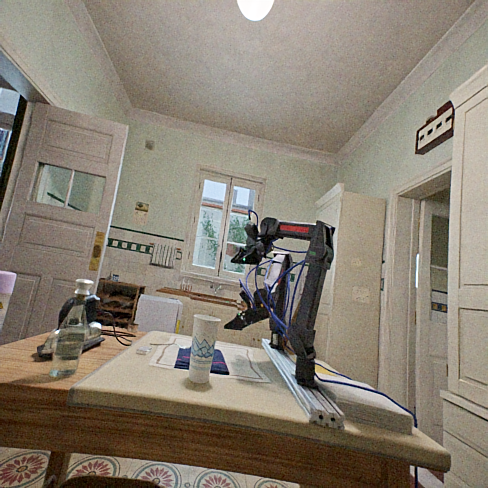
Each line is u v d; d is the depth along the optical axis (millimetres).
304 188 4103
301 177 4121
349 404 650
